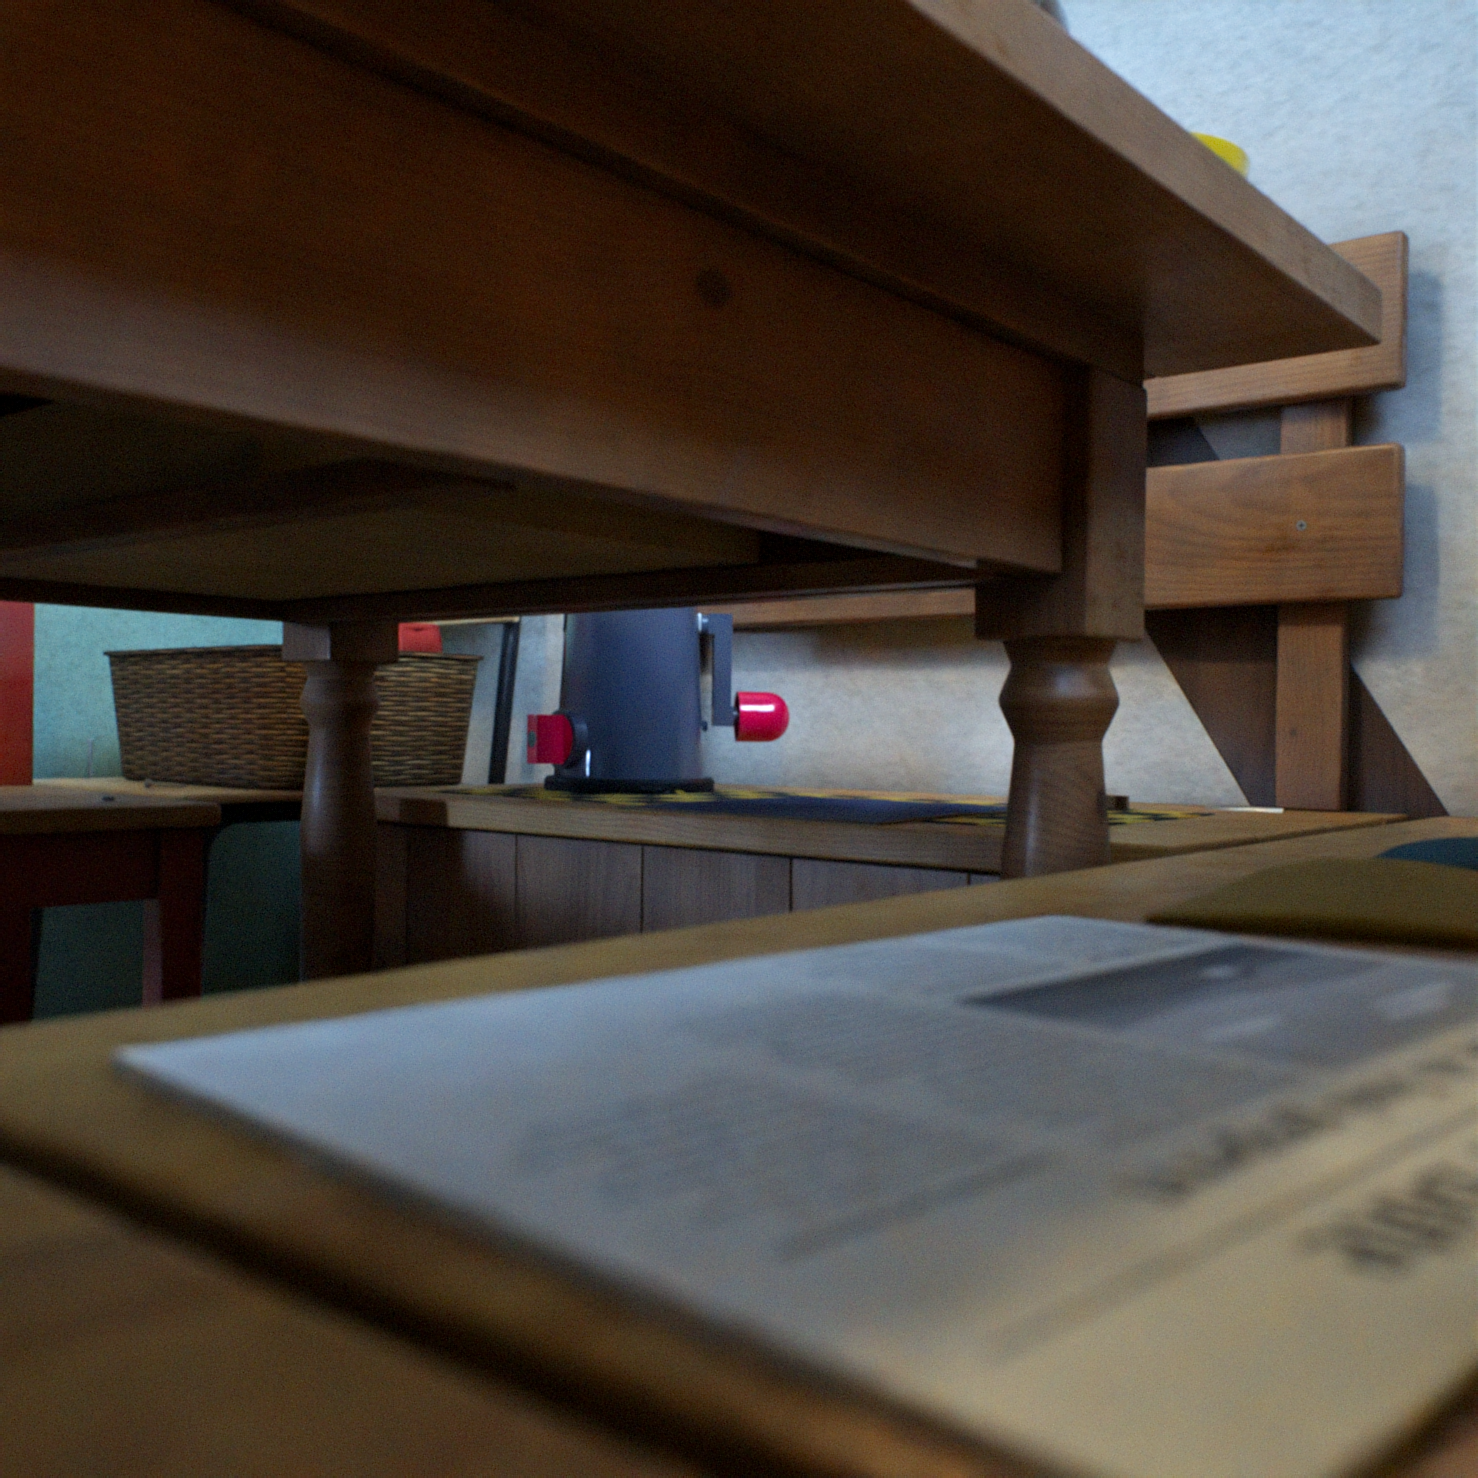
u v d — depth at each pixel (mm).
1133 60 1243
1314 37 1147
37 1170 207
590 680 1248
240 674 1413
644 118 453
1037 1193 175
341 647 1085
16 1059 250
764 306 519
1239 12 1185
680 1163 185
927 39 424
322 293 378
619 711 1239
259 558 799
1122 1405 120
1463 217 1078
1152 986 318
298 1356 134
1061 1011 288
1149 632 1231
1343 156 1132
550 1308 146
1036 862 714
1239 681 1182
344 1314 161
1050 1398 121
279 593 1016
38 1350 135
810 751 1459
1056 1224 164
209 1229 179
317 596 1036
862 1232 160
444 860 1154
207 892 1346
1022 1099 219
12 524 643
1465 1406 127
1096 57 494
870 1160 187
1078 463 694
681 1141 195
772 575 783
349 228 384
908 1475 115
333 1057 241
